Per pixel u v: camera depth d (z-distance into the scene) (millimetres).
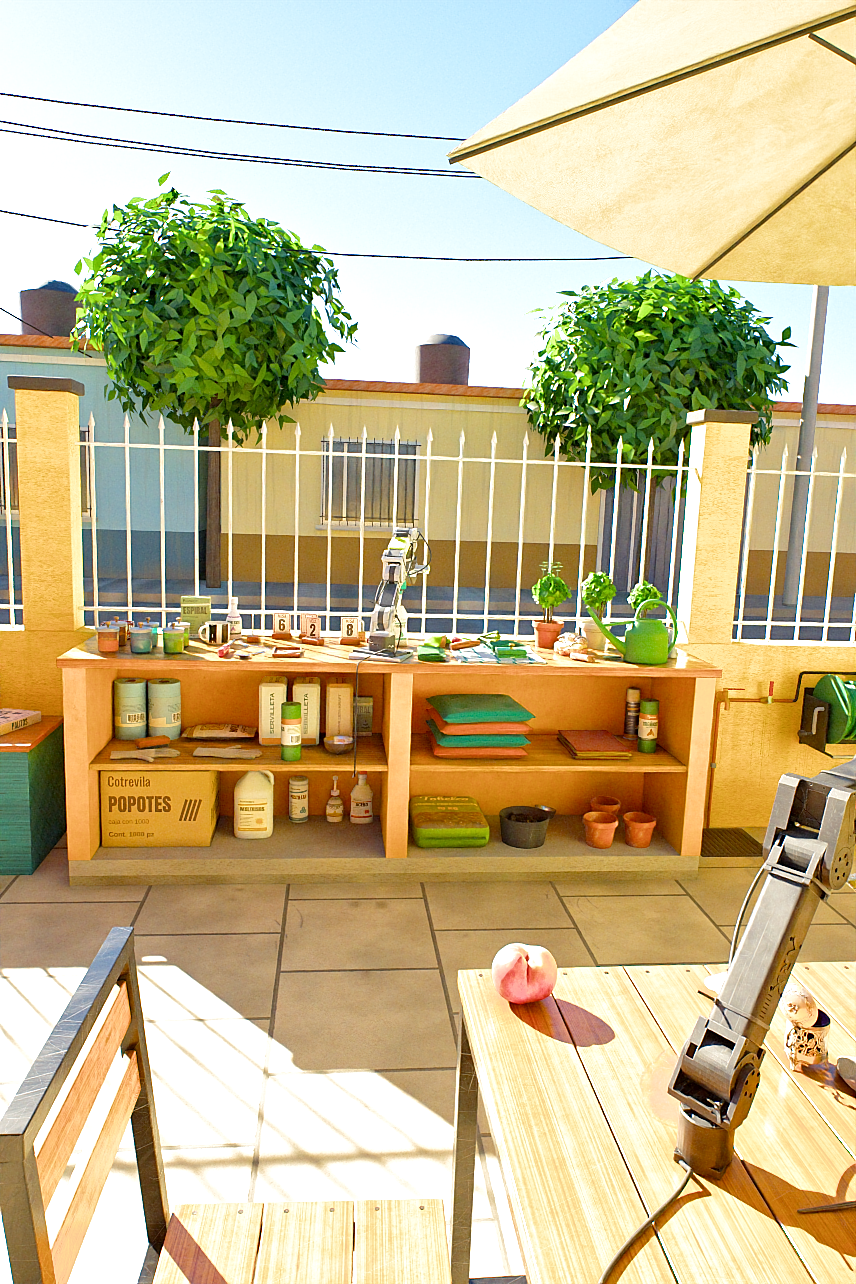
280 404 12892
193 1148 2026
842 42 1763
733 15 1425
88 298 12200
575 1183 989
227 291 11621
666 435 12190
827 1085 1174
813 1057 1192
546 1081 1161
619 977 1422
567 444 13731
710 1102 990
